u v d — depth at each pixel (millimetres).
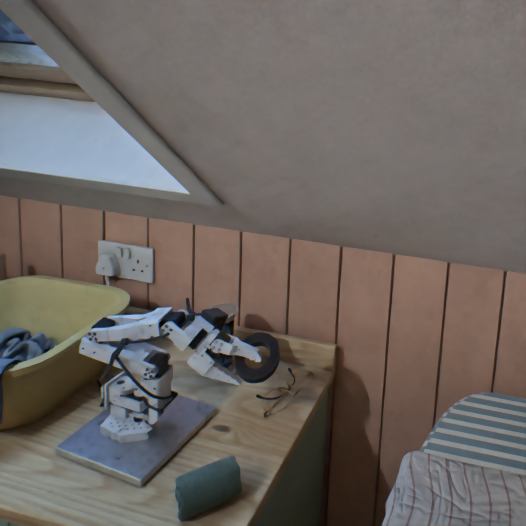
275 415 999
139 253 1223
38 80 1170
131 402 905
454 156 711
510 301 1086
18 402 900
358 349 1165
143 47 623
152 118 778
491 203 817
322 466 1191
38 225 1277
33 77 1155
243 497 816
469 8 475
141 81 692
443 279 1106
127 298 1110
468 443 928
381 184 831
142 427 904
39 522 758
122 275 1241
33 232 1283
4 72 1159
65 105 1159
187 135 806
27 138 1114
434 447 912
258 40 571
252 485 839
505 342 1100
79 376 1011
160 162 895
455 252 1040
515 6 463
